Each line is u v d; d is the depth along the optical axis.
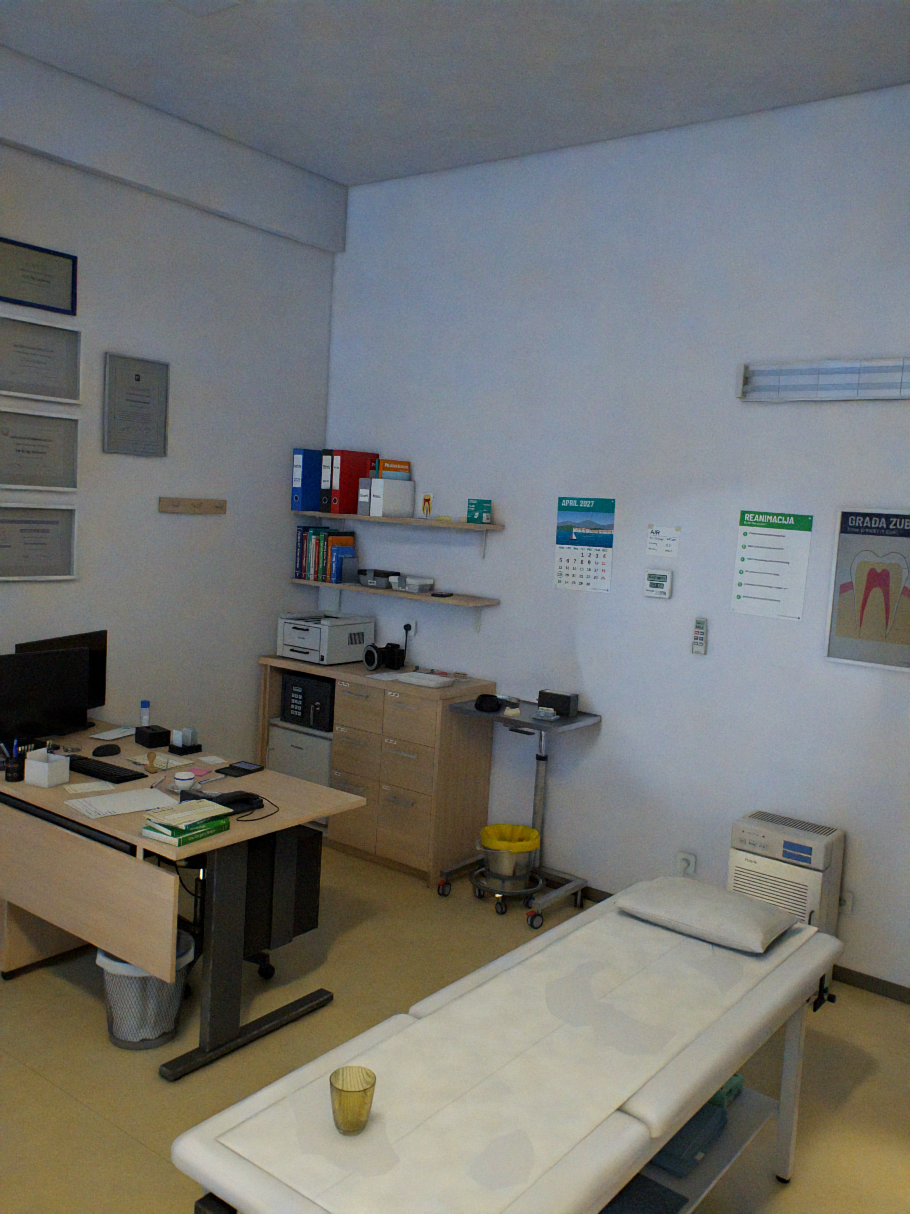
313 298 5.485
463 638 5.155
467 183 5.027
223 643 5.248
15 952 3.680
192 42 3.835
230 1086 3.135
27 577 4.330
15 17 3.737
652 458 4.496
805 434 4.097
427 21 3.545
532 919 4.395
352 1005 3.665
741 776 4.314
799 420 4.109
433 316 5.185
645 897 2.967
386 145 4.805
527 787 4.961
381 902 4.599
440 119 4.437
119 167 4.424
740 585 4.279
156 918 3.071
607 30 3.532
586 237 4.648
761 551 4.220
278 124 4.623
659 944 2.834
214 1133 1.906
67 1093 3.057
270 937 3.507
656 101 4.109
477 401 5.044
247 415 5.214
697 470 4.374
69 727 4.126
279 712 5.508
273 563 5.458
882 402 3.920
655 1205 2.405
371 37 3.694
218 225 4.955
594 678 4.715
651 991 2.555
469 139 4.658
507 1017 2.382
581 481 4.713
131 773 3.676
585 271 4.657
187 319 4.870
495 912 4.565
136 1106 3.011
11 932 3.659
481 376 5.024
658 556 4.498
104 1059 3.243
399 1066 2.153
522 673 4.951
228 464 5.151
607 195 4.577
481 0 3.376
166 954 3.049
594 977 2.611
